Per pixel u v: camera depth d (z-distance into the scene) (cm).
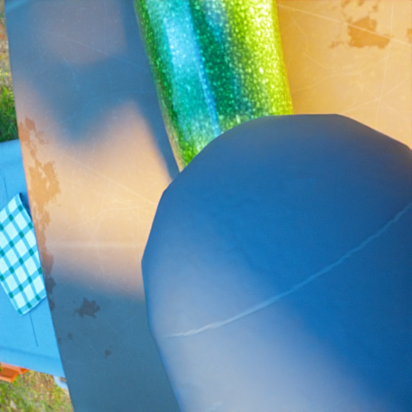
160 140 15.9
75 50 17.0
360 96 12.7
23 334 83.5
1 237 79.8
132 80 16.0
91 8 16.3
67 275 19.1
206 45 10.8
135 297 17.6
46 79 17.9
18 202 75.8
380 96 12.4
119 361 18.6
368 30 12.2
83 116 17.3
